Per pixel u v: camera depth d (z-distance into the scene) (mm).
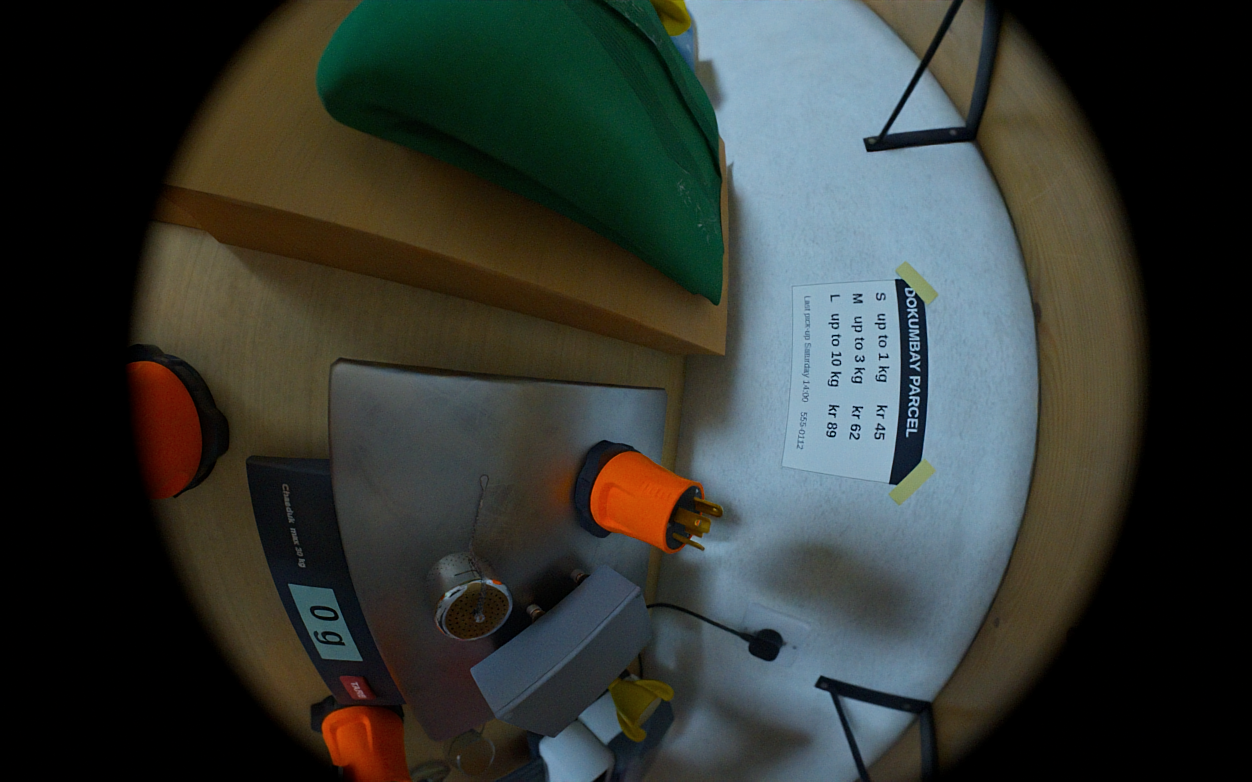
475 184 89
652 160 118
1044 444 73
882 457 189
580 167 81
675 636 293
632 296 169
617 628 126
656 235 129
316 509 63
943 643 87
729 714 199
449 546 104
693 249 169
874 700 100
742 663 220
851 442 212
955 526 125
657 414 241
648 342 263
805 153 263
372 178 58
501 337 169
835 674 147
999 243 114
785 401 267
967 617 83
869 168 208
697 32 432
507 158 68
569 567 165
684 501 148
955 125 122
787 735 138
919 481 160
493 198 97
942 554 126
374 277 104
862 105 201
